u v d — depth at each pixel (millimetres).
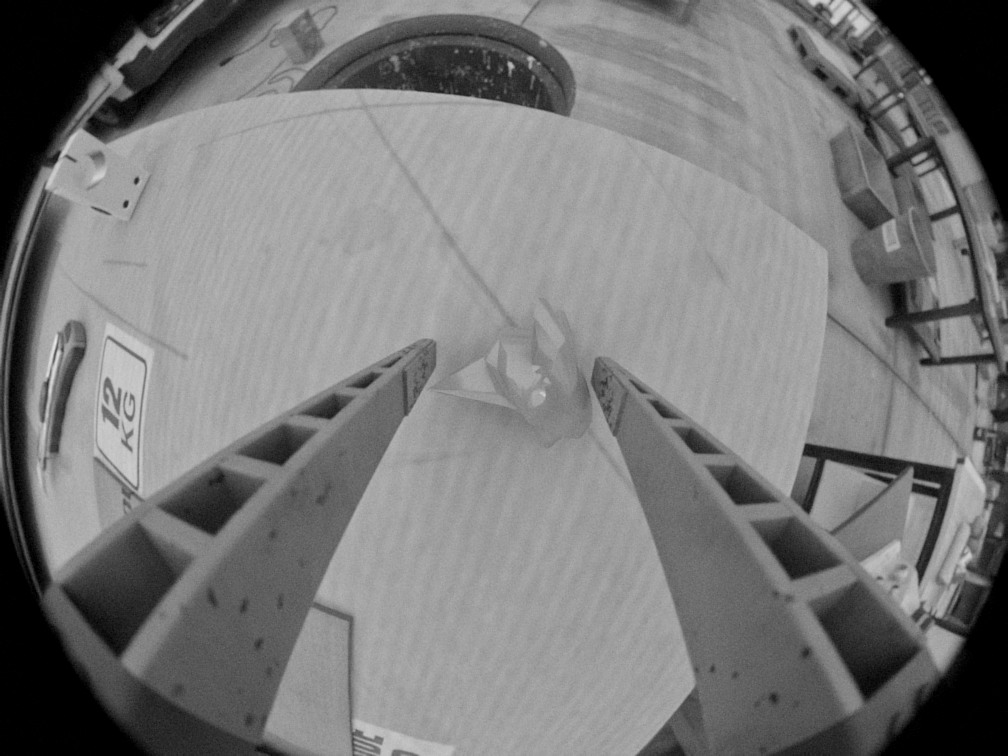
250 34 952
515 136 110
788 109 1087
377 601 107
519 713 109
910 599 137
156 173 101
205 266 105
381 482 108
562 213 110
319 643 102
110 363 101
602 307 111
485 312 110
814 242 111
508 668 109
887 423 1104
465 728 108
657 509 52
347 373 108
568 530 110
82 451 98
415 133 109
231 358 105
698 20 1074
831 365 1071
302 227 107
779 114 1081
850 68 1187
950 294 1186
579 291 111
